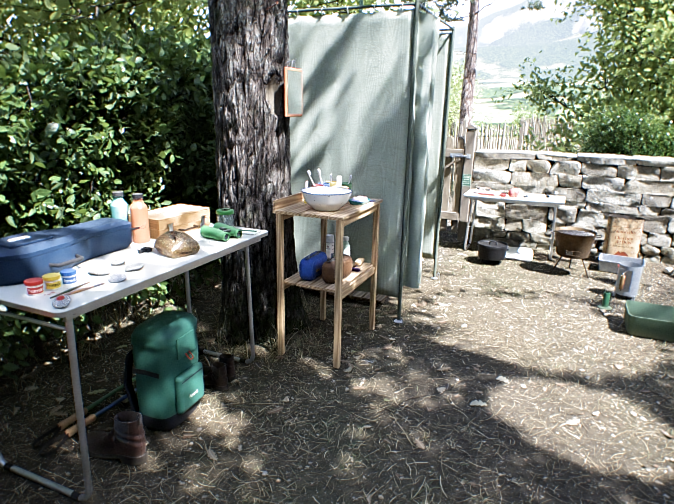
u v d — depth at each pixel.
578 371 2.693
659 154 5.283
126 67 2.768
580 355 2.870
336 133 3.119
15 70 2.484
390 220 3.113
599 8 6.795
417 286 3.239
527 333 3.136
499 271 4.334
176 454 1.989
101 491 1.792
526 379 2.598
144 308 3.259
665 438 2.153
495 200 4.651
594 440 2.126
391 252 3.162
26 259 1.673
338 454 2.009
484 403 2.366
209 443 2.059
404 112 2.915
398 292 3.206
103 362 2.683
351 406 2.333
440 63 3.682
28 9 3.927
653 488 1.860
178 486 1.824
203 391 2.235
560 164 4.794
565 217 4.882
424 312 3.414
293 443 2.069
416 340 3.013
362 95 2.989
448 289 3.860
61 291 1.635
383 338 3.030
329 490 1.819
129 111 2.855
